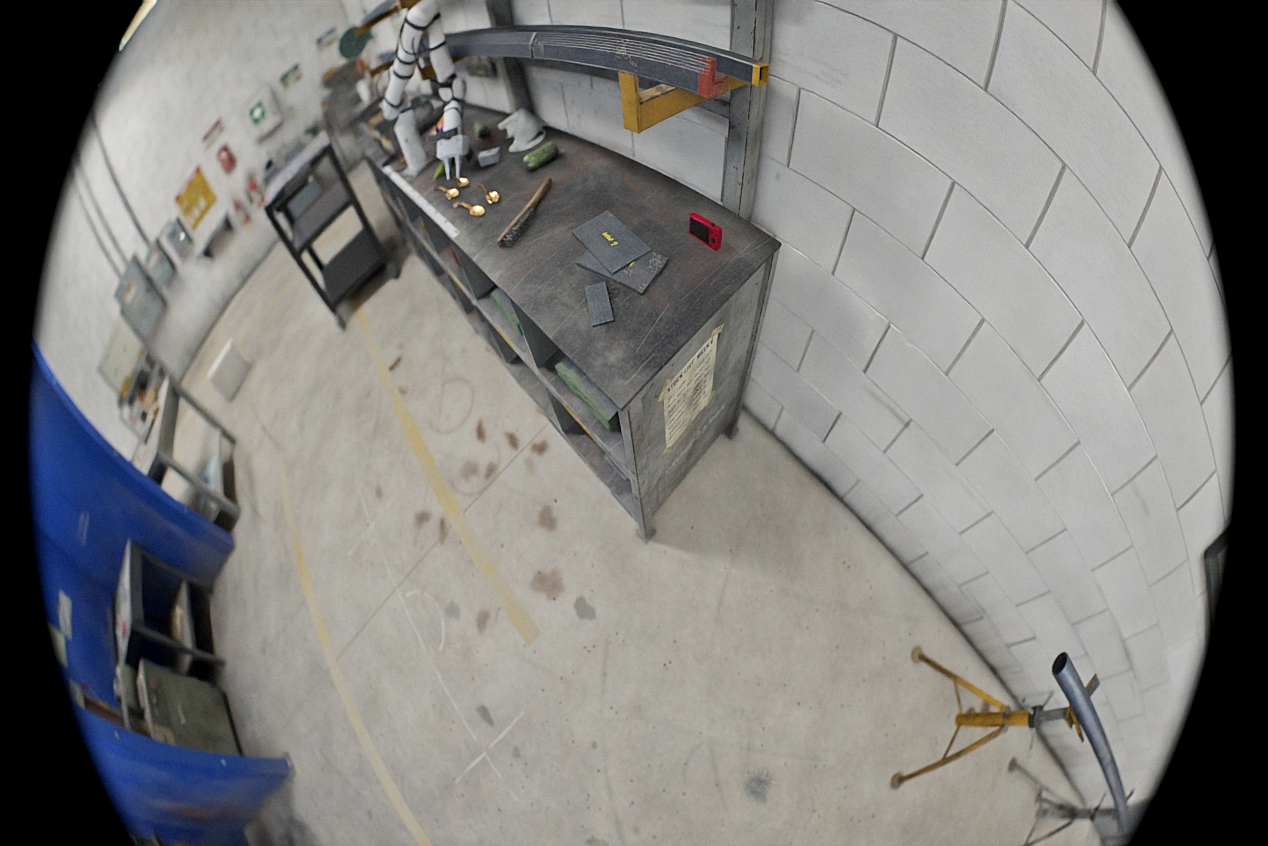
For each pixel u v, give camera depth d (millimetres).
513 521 1599
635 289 861
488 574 1510
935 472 977
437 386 1940
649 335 814
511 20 1121
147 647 738
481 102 1762
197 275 2415
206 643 1305
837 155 715
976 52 297
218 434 1779
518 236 1008
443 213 1130
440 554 1557
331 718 1223
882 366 971
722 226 953
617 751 1196
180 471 1166
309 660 1340
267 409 2079
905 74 457
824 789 1034
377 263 2259
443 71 975
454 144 1142
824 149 731
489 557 1540
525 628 1411
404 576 1521
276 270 3013
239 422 2084
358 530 1628
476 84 1666
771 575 1417
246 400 2174
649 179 1073
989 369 657
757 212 1025
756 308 1088
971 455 820
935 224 611
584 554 1520
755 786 1074
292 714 1204
